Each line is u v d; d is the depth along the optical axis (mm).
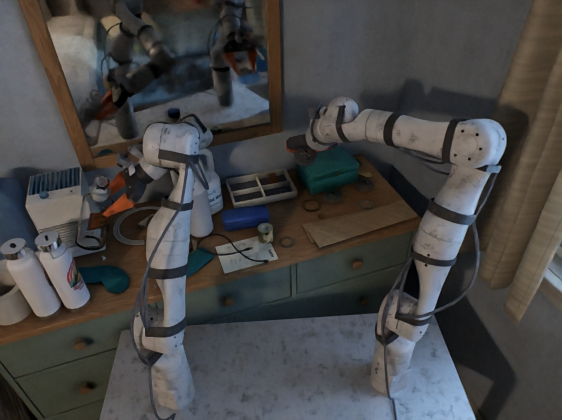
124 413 1164
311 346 1302
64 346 1345
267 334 1338
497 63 1290
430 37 1545
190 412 1162
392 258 1635
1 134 1370
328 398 1181
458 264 1700
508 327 1514
